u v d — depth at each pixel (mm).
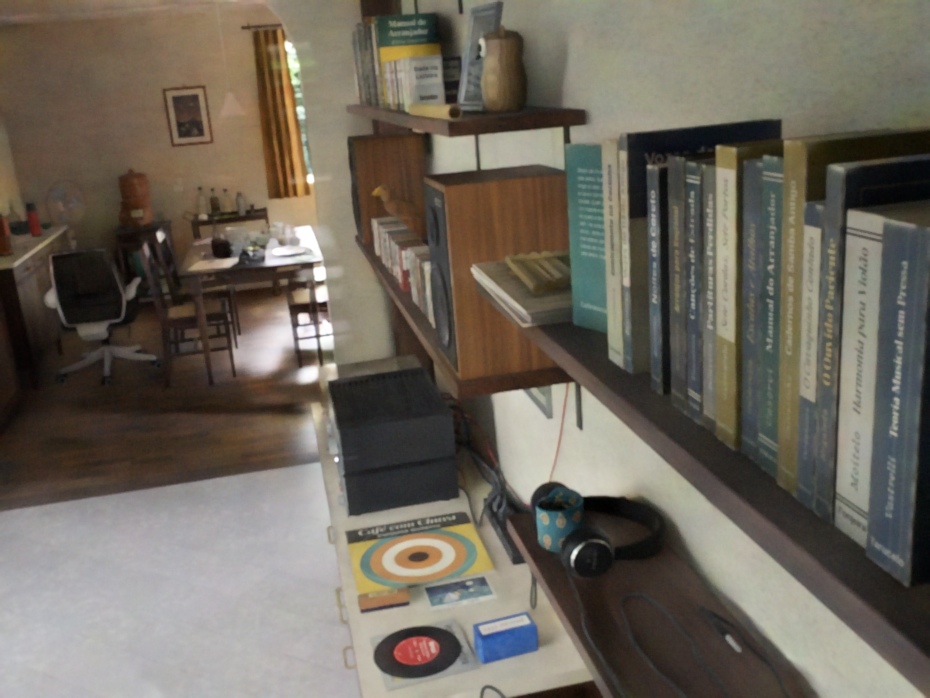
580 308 1055
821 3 856
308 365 6305
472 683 1719
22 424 5590
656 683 1062
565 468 1916
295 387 5866
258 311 7958
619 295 886
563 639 1828
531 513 1491
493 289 1244
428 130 1600
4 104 8019
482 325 1546
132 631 3318
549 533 1350
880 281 494
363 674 1770
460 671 1751
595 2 1406
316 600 3422
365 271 4463
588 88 1485
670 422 762
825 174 559
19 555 3952
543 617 1907
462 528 2294
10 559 3923
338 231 4385
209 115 8374
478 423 2791
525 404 2181
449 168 2702
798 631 1055
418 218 2890
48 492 4573
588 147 983
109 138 8270
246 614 3367
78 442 5217
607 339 1004
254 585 3560
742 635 1126
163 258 6586
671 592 1240
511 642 1773
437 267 1584
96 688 3012
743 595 1181
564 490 1396
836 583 521
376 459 2364
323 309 6940
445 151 2727
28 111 8074
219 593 3523
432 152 2940
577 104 1546
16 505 4453
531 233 1522
